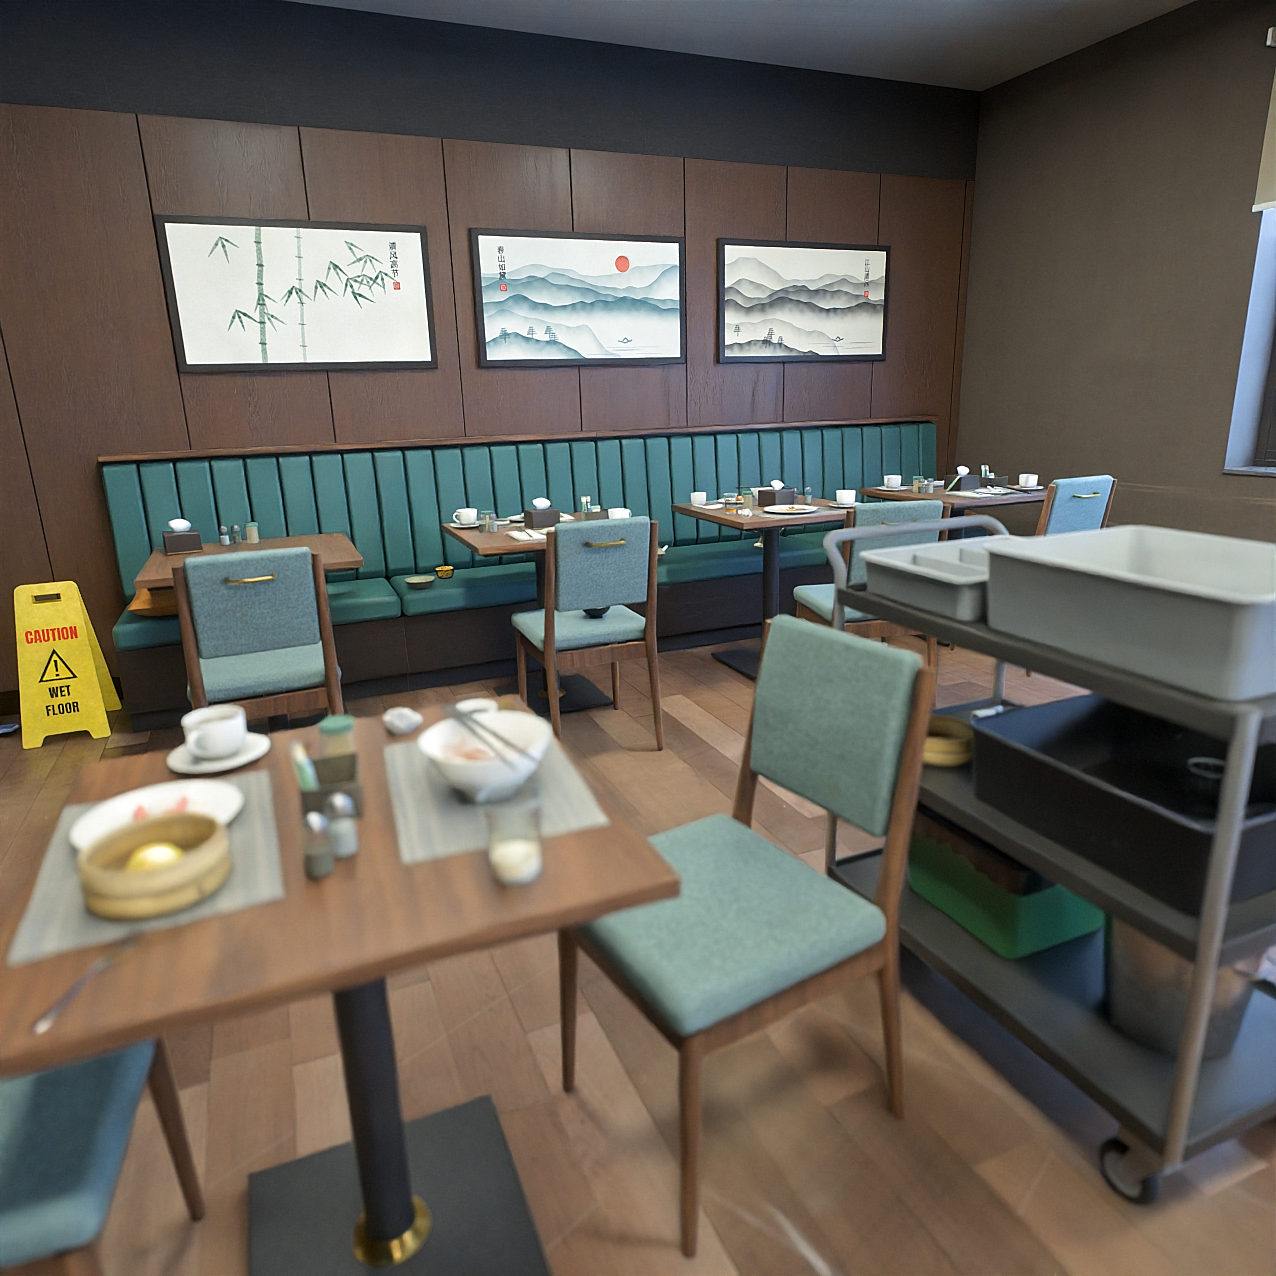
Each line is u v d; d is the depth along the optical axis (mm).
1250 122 3682
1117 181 4262
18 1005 815
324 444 3965
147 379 3692
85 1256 960
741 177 4510
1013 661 1416
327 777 1238
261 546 3323
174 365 3718
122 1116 1062
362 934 907
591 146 4178
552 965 2031
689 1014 1211
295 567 2551
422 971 2023
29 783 3093
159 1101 1341
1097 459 4565
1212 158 3841
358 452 4023
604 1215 1413
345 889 991
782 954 1308
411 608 3775
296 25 3603
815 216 4725
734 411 4810
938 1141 1532
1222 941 1184
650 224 4380
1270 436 3961
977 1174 1466
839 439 4996
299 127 3692
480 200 4041
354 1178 1467
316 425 3993
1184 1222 1373
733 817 1749
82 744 3434
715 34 4035
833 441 4983
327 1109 1640
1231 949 1182
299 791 1124
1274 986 1584
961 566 1750
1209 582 1544
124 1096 1085
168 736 3491
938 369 5282
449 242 4032
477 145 3981
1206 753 1592
